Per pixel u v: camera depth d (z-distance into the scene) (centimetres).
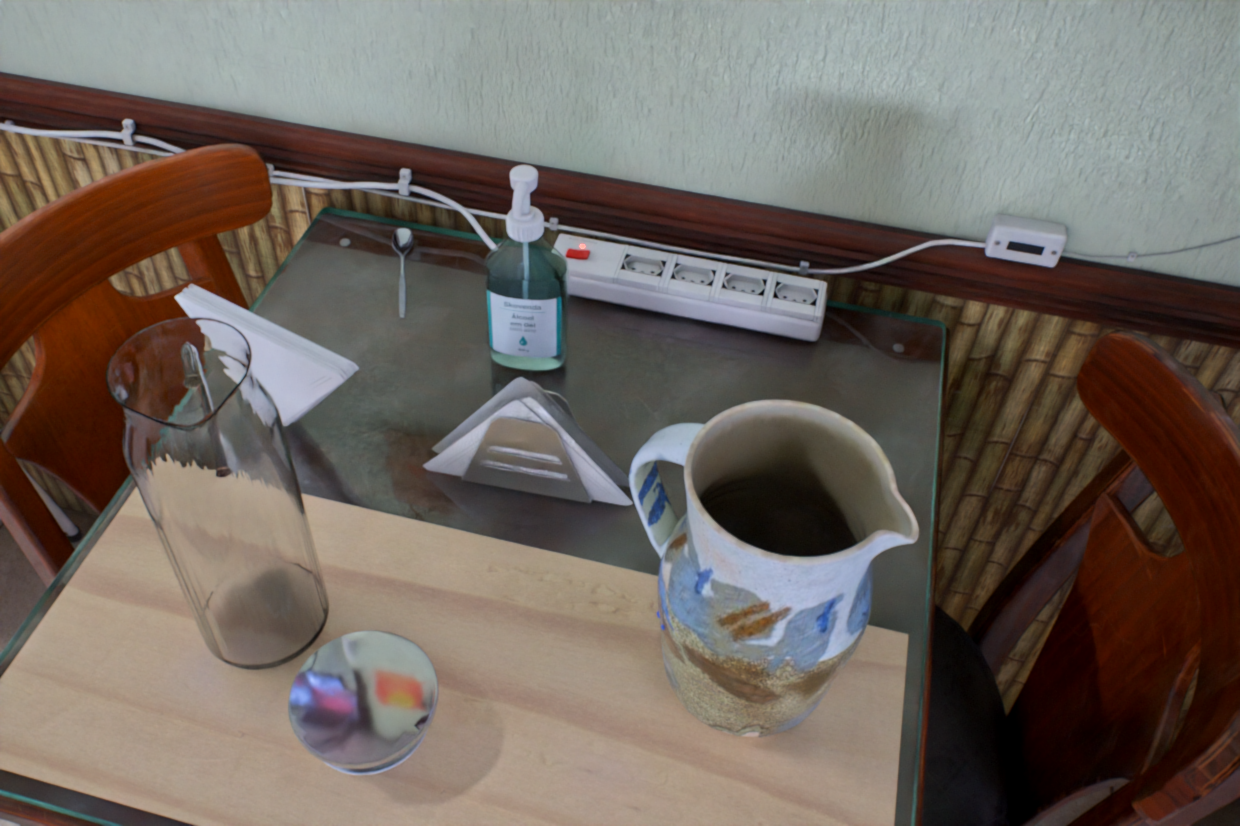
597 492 91.7
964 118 97.5
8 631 172.7
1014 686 154.4
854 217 107.6
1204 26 86.9
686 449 67.3
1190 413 90.6
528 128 110.1
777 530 79.0
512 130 110.8
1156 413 93.9
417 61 108.0
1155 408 93.9
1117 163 96.7
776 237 109.4
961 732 111.2
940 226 105.8
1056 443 120.8
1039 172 99.2
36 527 107.1
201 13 110.5
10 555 182.5
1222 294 101.7
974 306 110.8
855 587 66.0
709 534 63.3
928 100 97.2
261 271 134.4
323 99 114.2
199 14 110.7
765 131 103.5
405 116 113.0
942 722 111.8
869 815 74.6
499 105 109.1
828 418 68.6
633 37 100.2
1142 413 95.3
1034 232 101.1
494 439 89.1
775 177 106.7
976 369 116.4
